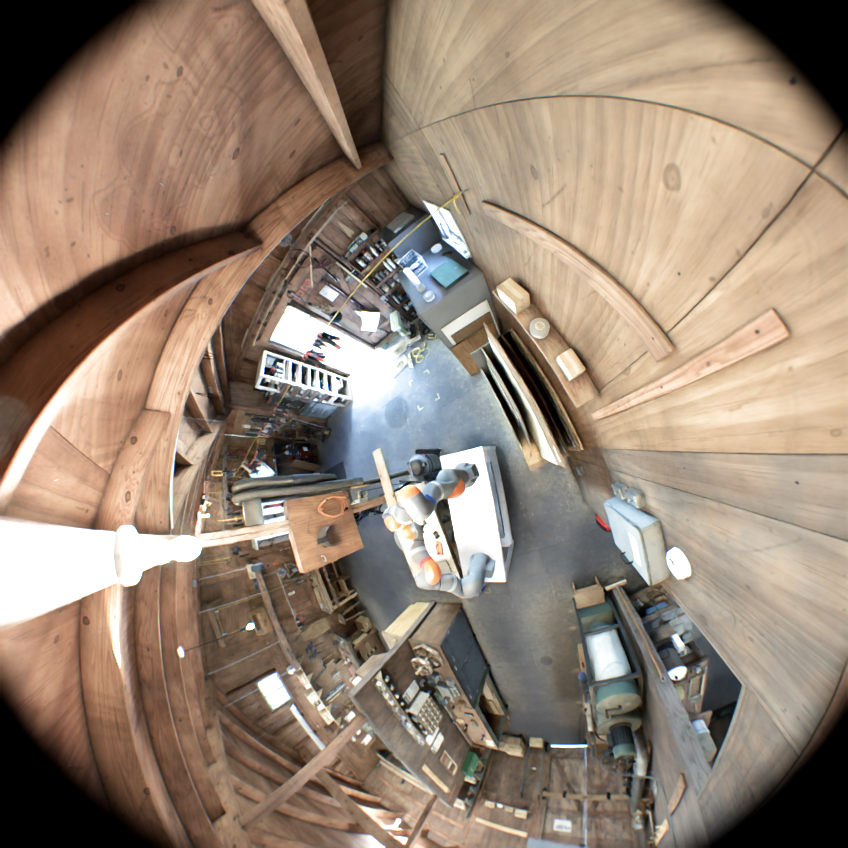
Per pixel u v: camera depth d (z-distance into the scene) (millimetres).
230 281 472
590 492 1330
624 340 351
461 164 370
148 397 308
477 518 1518
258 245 476
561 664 1141
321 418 4182
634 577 1098
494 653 1684
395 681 1063
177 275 182
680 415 234
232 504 2451
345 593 3194
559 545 1716
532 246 485
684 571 196
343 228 1492
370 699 756
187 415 1004
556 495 1860
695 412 186
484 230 701
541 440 1444
